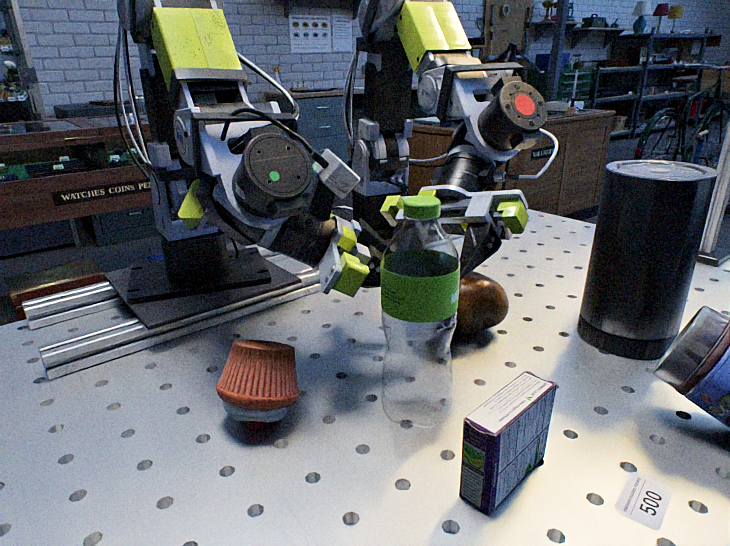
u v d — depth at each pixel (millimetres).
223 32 491
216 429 457
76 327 646
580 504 370
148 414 480
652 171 511
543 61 6119
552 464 407
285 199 395
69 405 496
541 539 344
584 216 3717
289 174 400
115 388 520
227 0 3966
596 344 565
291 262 836
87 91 3601
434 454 421
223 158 427
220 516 369
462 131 586
